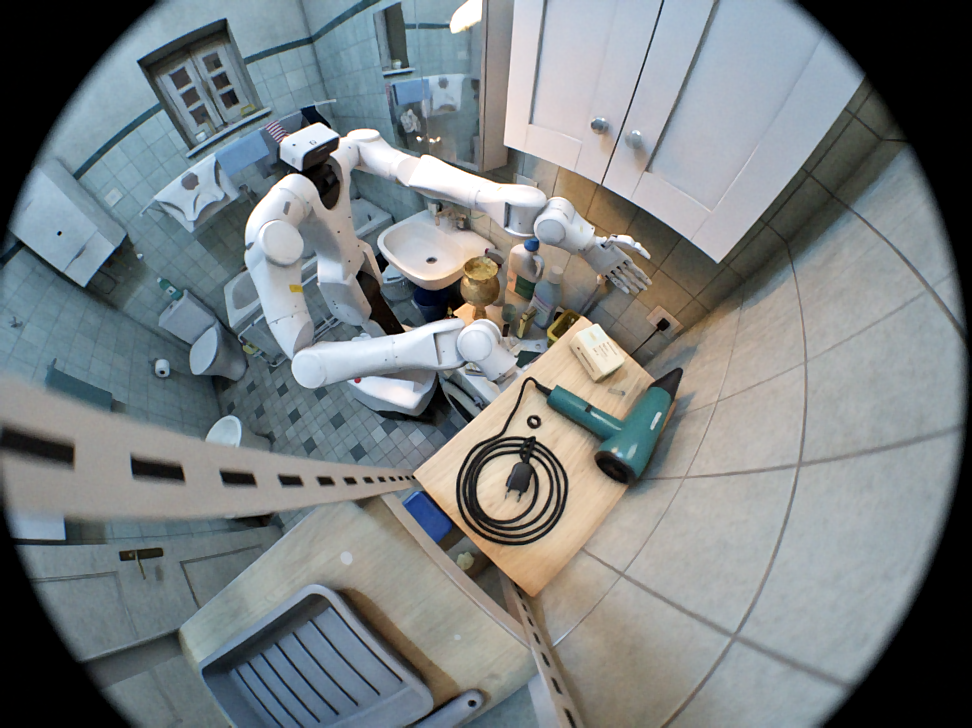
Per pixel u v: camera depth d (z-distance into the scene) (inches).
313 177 15.00
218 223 44.55
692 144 8.51
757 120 4.63
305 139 11.79
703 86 5.41
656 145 10.22
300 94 34.75
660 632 4.16
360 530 7.95
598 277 30.44
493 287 28.00
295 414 63.48
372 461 59.21
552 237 17.06
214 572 24.49
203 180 28.01
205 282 51.86
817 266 6.26
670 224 13.37
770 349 8.41
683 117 7.66
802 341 6.15
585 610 7.45
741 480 6.01
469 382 32.78
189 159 26.51
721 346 14.42
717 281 18.74
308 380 17.12
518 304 37.89
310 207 15.47
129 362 30.70
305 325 16.75
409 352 18.00
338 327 75.94
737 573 3.68
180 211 28.37
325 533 7.78
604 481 13.82
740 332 12.60
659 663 3.27
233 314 52.48
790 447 4.62
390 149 19.38
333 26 18.83
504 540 12.45
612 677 3.81
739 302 15.19
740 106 4.79
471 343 17.25
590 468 14.18
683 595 4.67
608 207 23.58
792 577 2.18
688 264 20.48
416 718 3.87
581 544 12.29
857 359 2.93
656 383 14.40
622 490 13.53
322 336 74.50
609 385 16.47
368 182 63.02
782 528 3.34
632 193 13.97
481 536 12.62
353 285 26.28
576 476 14.00
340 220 20.45
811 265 6.83
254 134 28.14
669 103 7.46
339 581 7.02
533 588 11.28
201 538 26.59
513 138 17.21
